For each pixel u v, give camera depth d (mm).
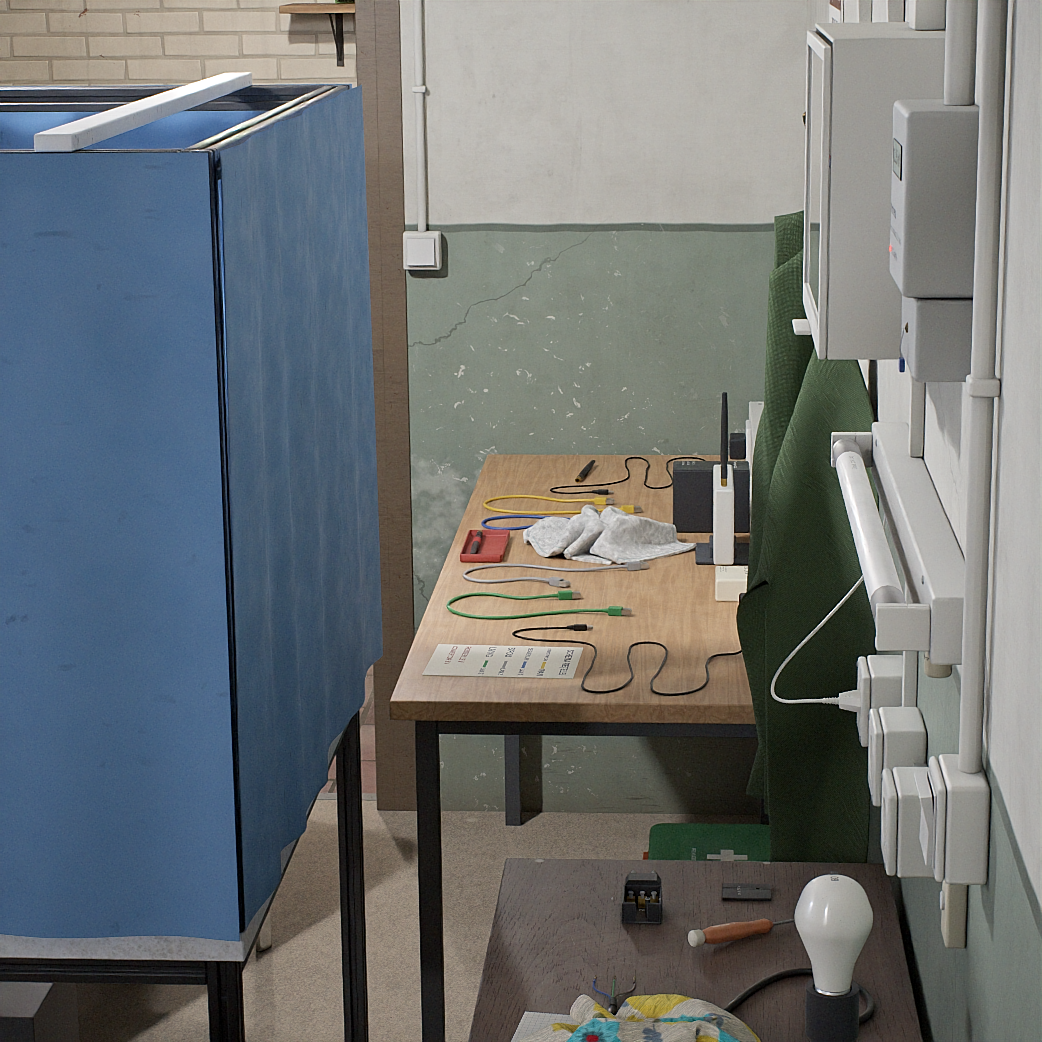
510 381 4787
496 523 4247
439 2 4625
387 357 4789
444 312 4764
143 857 2361
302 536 2663
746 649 2865
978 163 1599
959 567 1803
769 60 4607
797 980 2163
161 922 2377
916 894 2225
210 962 2404
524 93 4654
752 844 3149
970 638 1668
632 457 4745
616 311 4740
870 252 1922
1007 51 1601
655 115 4646
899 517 2006
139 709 2326
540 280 4736
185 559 2286
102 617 2302
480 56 4643
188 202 2206
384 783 4998
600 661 3446
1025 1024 1491
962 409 1859
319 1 7849
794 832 2880
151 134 3154
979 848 1673
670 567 3943
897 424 2316
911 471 2118
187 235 2213
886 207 1913
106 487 2273
